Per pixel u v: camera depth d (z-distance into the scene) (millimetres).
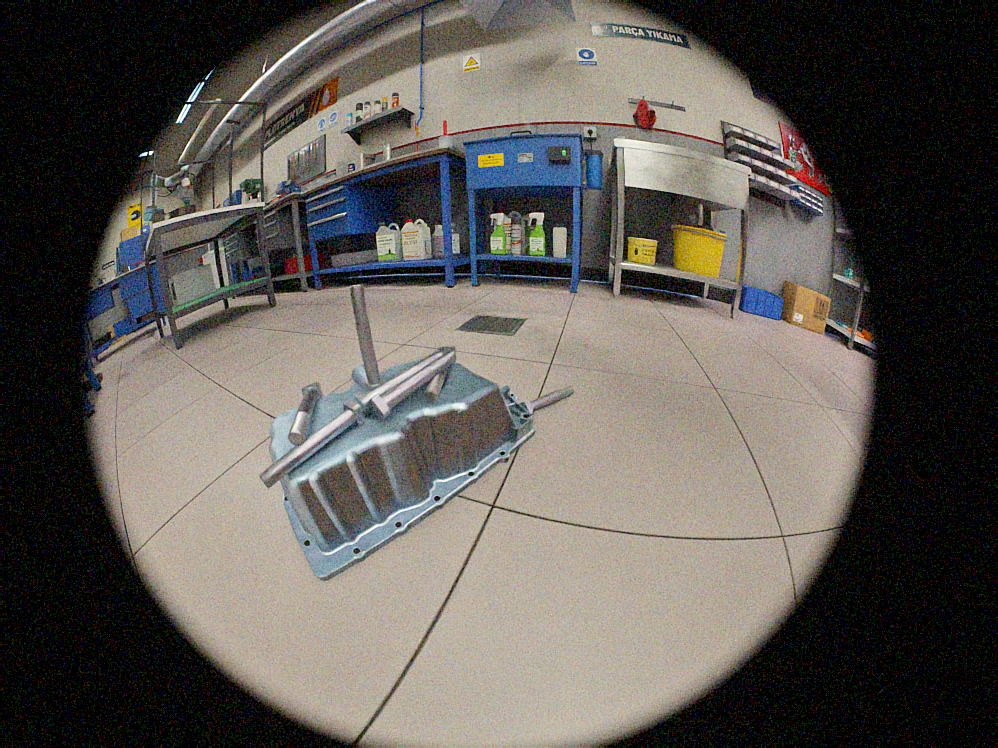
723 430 421
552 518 320
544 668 154
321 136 2087
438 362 372
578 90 1296
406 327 1029
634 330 946
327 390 625
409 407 344
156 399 563
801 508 208
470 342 865
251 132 2340
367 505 288
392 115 1731
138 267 1536
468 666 161
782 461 307
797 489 242
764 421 417
